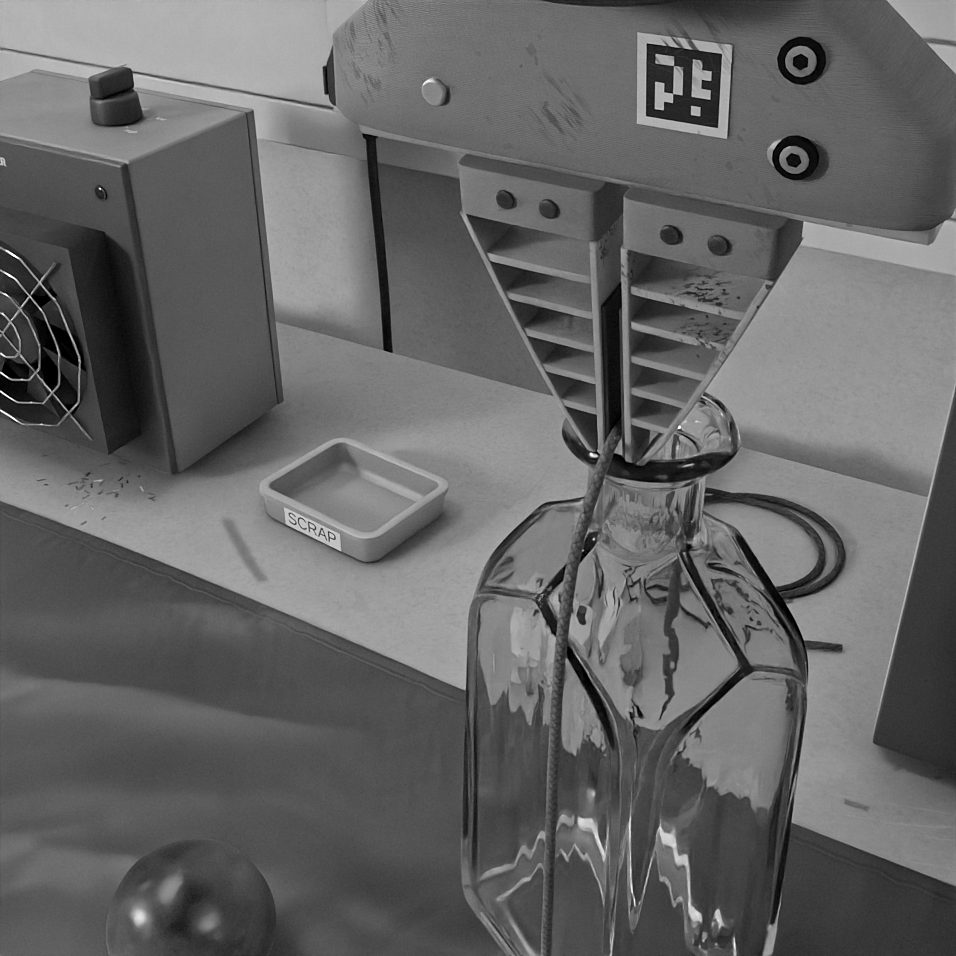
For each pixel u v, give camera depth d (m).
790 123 0.226
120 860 0.490
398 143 0.806
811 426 0.814
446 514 0.687
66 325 0.638
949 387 0.754
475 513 0.688
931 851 0.494
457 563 0.651
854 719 0.555
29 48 0.927
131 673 0.579
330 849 0.494
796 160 0.229
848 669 0.582
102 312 0.647
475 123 0.260
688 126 0.236
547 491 0.706
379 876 0.483
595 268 0.275
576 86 0.243
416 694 0.567
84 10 0.882
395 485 0.702
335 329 0.980
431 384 0.809
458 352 0.930
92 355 0.649
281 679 0.575
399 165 0.814
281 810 0.511
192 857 0.427
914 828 0.504
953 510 0.458
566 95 0.245
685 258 0.261
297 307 0.989
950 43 0.619
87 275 0.630
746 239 0.251
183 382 0.687
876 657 0.589
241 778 0.525
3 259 0.652
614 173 0.252
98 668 0.582
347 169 0.898
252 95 0.846
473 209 0.280
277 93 0.834
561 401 0.309
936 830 0.503
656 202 0.257
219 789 0.520
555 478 0.717
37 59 0.928
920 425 0.776
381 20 0.257
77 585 0.634
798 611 0.618
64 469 0.726
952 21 0.610
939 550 0.469
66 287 0.629
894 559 0.653
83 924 0.465
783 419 0.822
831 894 0.475
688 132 0.237
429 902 0.473
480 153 0.275
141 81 0.888
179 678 0.576
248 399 0.743
